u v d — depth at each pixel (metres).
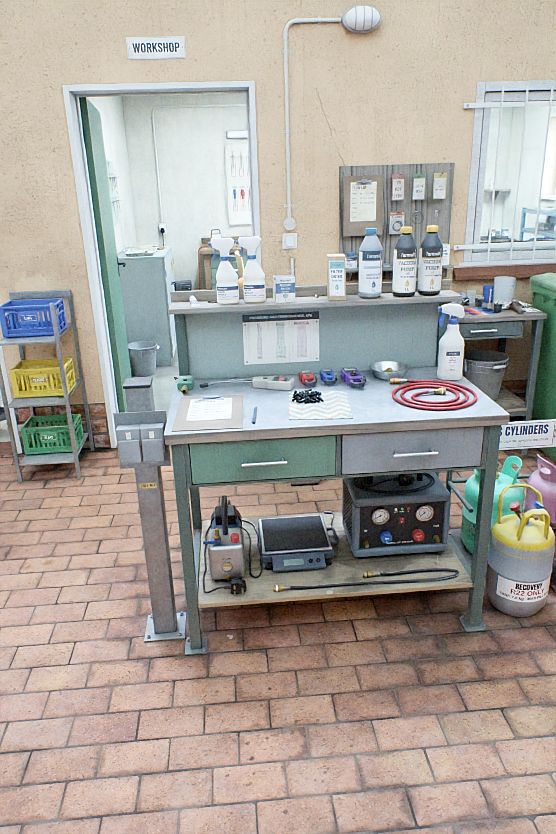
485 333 3.475
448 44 3.381
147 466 2.122
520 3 3.339
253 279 2.326
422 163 3.586
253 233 3.790
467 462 2.107
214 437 1.984
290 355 2.510
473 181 3.644
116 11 3.204
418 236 3.711
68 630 2.419
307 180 3.568
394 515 2.392
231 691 2.107
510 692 2.067
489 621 2.393
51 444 3.793
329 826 1.662
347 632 2.360
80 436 3.814
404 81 3.427
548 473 2.632
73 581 2.714
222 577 2.303
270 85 3.381
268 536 2.518
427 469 2.111
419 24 3.336
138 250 5.780
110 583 2.695
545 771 1.795
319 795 1.748
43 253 3.592
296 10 3.267
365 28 3.272
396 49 3.369
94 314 3.738
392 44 3.359
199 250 7.153
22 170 3.430
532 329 3.740
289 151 3.491
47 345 3.781
